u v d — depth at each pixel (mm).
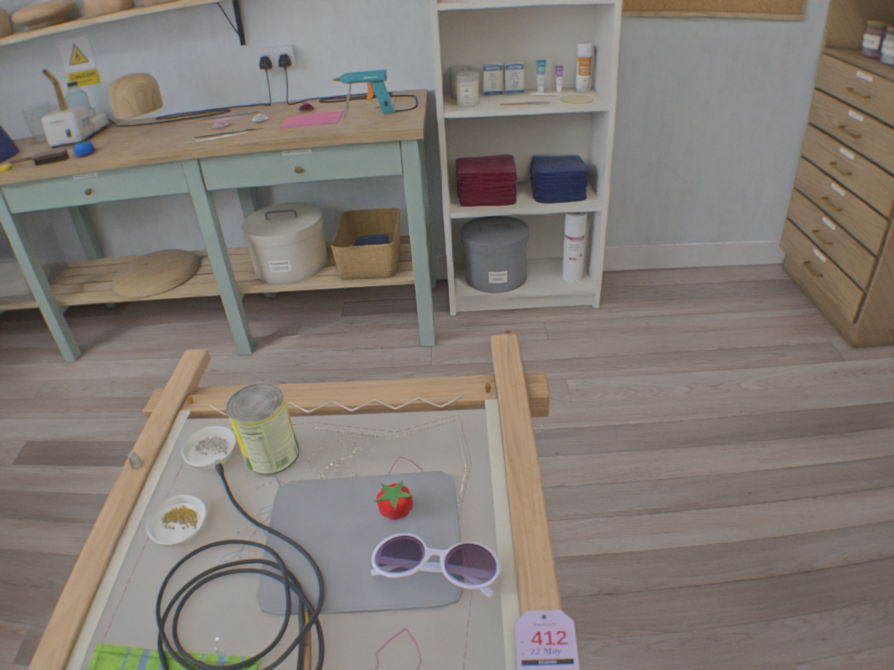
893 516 1499
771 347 2179
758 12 2060
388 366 2250
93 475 1854
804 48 2137
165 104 2293
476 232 2417
